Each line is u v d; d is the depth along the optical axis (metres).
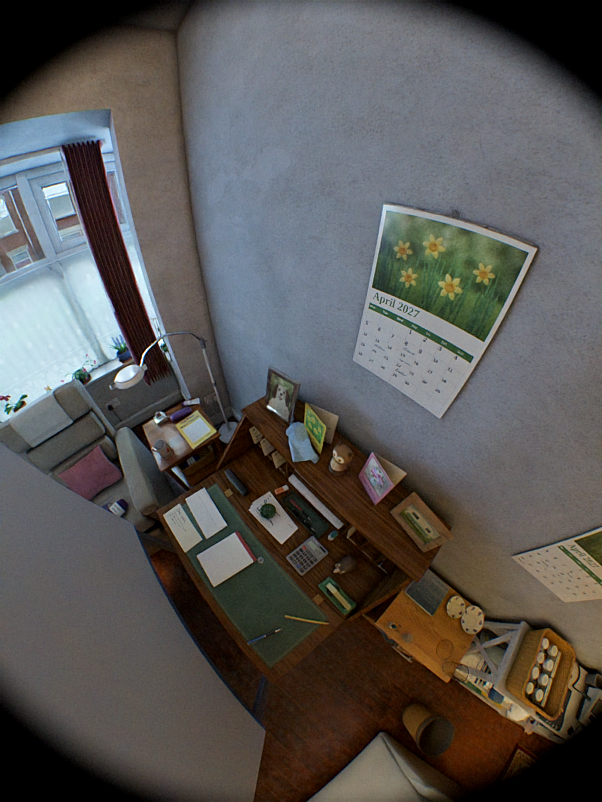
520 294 0.256
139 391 1.881
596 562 0.238
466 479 0.520
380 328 0.520
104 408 1.671
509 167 0.161
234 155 0.505
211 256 0.989
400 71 0.146
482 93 0.112
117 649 0.243
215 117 0.437
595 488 0.238
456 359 0.407
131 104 0.371
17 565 0.177
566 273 0.183
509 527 0.447
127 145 0.489
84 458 0.995
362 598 0.667
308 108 0.282
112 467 1.114
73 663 0.145
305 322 0.732
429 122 0.188
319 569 0.748
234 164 0.531
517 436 0.363
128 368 1.003
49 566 0.243
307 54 0.185
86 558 0.364
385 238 0.382
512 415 0.358
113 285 1.139
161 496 1.183
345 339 0.638
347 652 0.919
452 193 0.246
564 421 0.270
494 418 0.395
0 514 0.196
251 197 0.577
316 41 0.156
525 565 0.421
